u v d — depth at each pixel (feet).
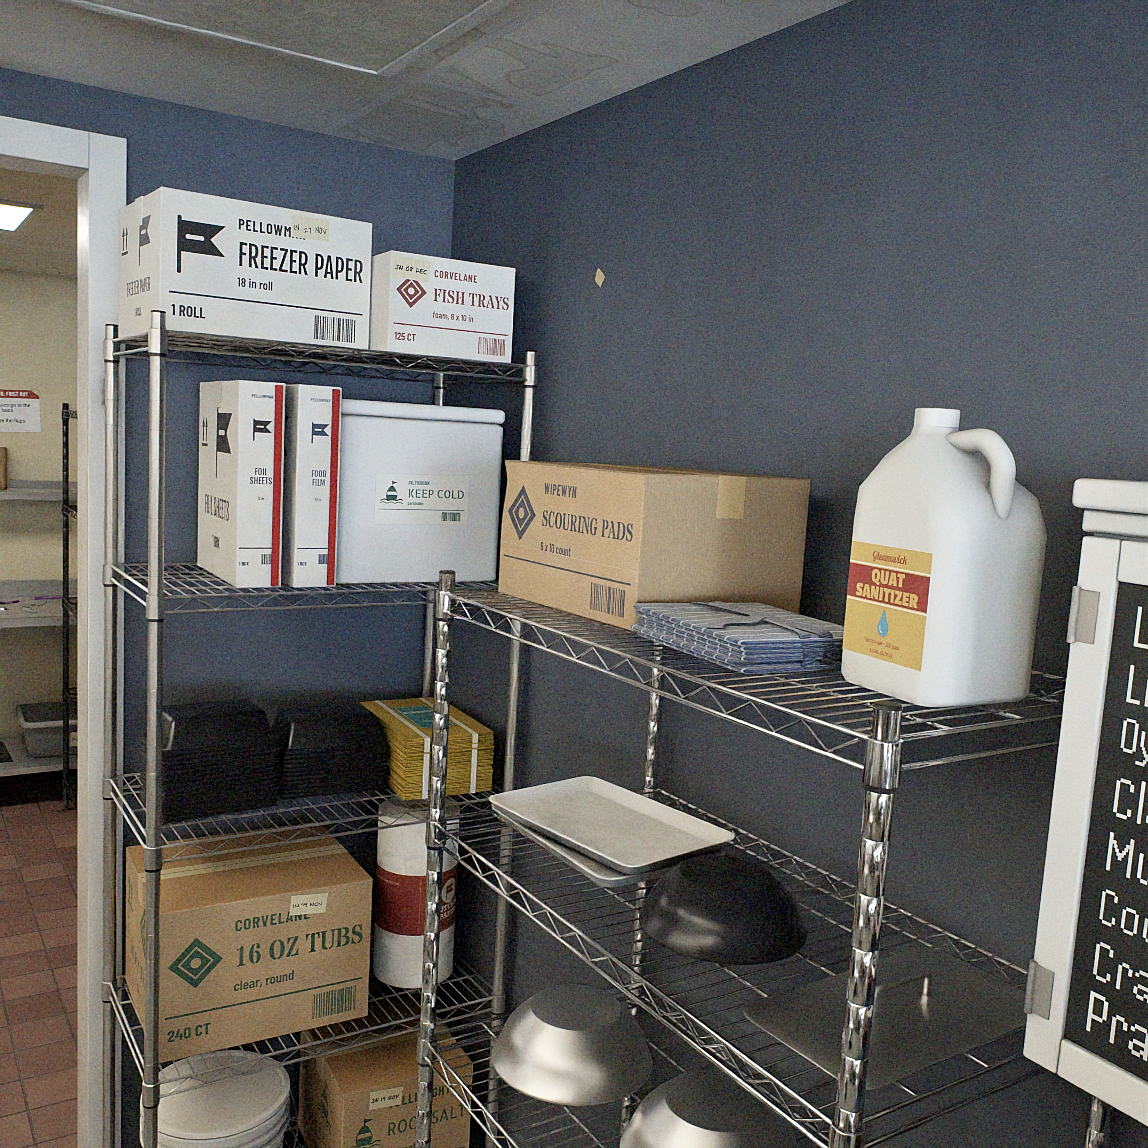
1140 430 3.951
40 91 6.925
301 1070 8.480
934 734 3.184
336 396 6.758
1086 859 3.059
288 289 6.733
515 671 7.558
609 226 6.740
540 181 7.415
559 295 7.241
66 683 16.211
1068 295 4.177
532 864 7.691
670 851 5.074
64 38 6.197
